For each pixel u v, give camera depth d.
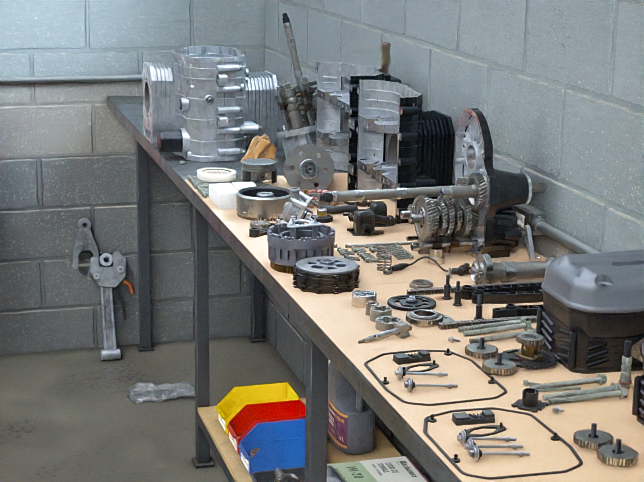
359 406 3.840
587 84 2.711
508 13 3.057
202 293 4.129
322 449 2.945
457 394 2.113
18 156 5.100
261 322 5.448
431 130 3.318
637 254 2.305
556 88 2.846
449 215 2.837
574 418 2.023
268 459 3.726
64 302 5.285
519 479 1.809
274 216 3.203
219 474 4.211
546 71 2.887
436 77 3.509
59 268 5.247
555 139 2.863
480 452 1.859
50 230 5.199
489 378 2.185
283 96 3.935
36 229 5.183
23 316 5.253
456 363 2.253
